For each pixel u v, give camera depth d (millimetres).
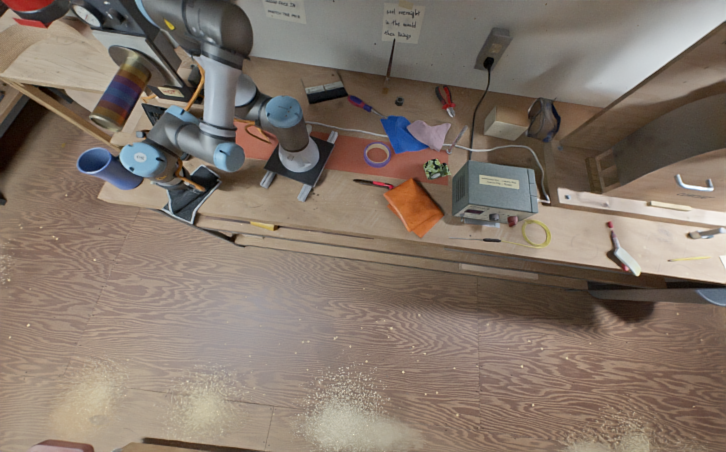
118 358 1327
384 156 810
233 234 1440
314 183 734
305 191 730
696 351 1524
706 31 677
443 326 1480
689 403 1428
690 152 560
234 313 1433
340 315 1465
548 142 841
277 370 1355
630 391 1429
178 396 1290
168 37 900
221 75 391
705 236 766
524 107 918
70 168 1656
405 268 1579
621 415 1387
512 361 1442
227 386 1317
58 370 1294
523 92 934
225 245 1555
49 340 1334
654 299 1278
